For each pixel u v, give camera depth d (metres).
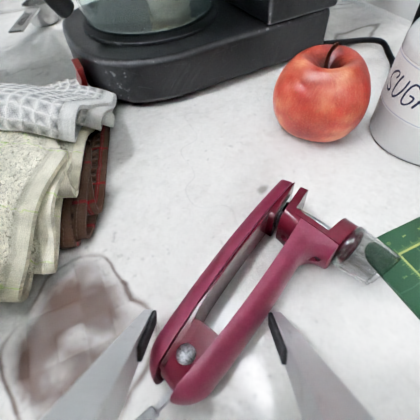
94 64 0.268
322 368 0.102
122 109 0.293
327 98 0.205
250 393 0.140
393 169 0.224
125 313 0.166
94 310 0.168
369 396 0.137
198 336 0.134
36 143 0.196
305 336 0.155
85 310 0.168
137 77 0.265
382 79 0.301
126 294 0.174
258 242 0.186
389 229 0.192
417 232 0.186
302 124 0.224
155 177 0.232
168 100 0.298
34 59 0.370
